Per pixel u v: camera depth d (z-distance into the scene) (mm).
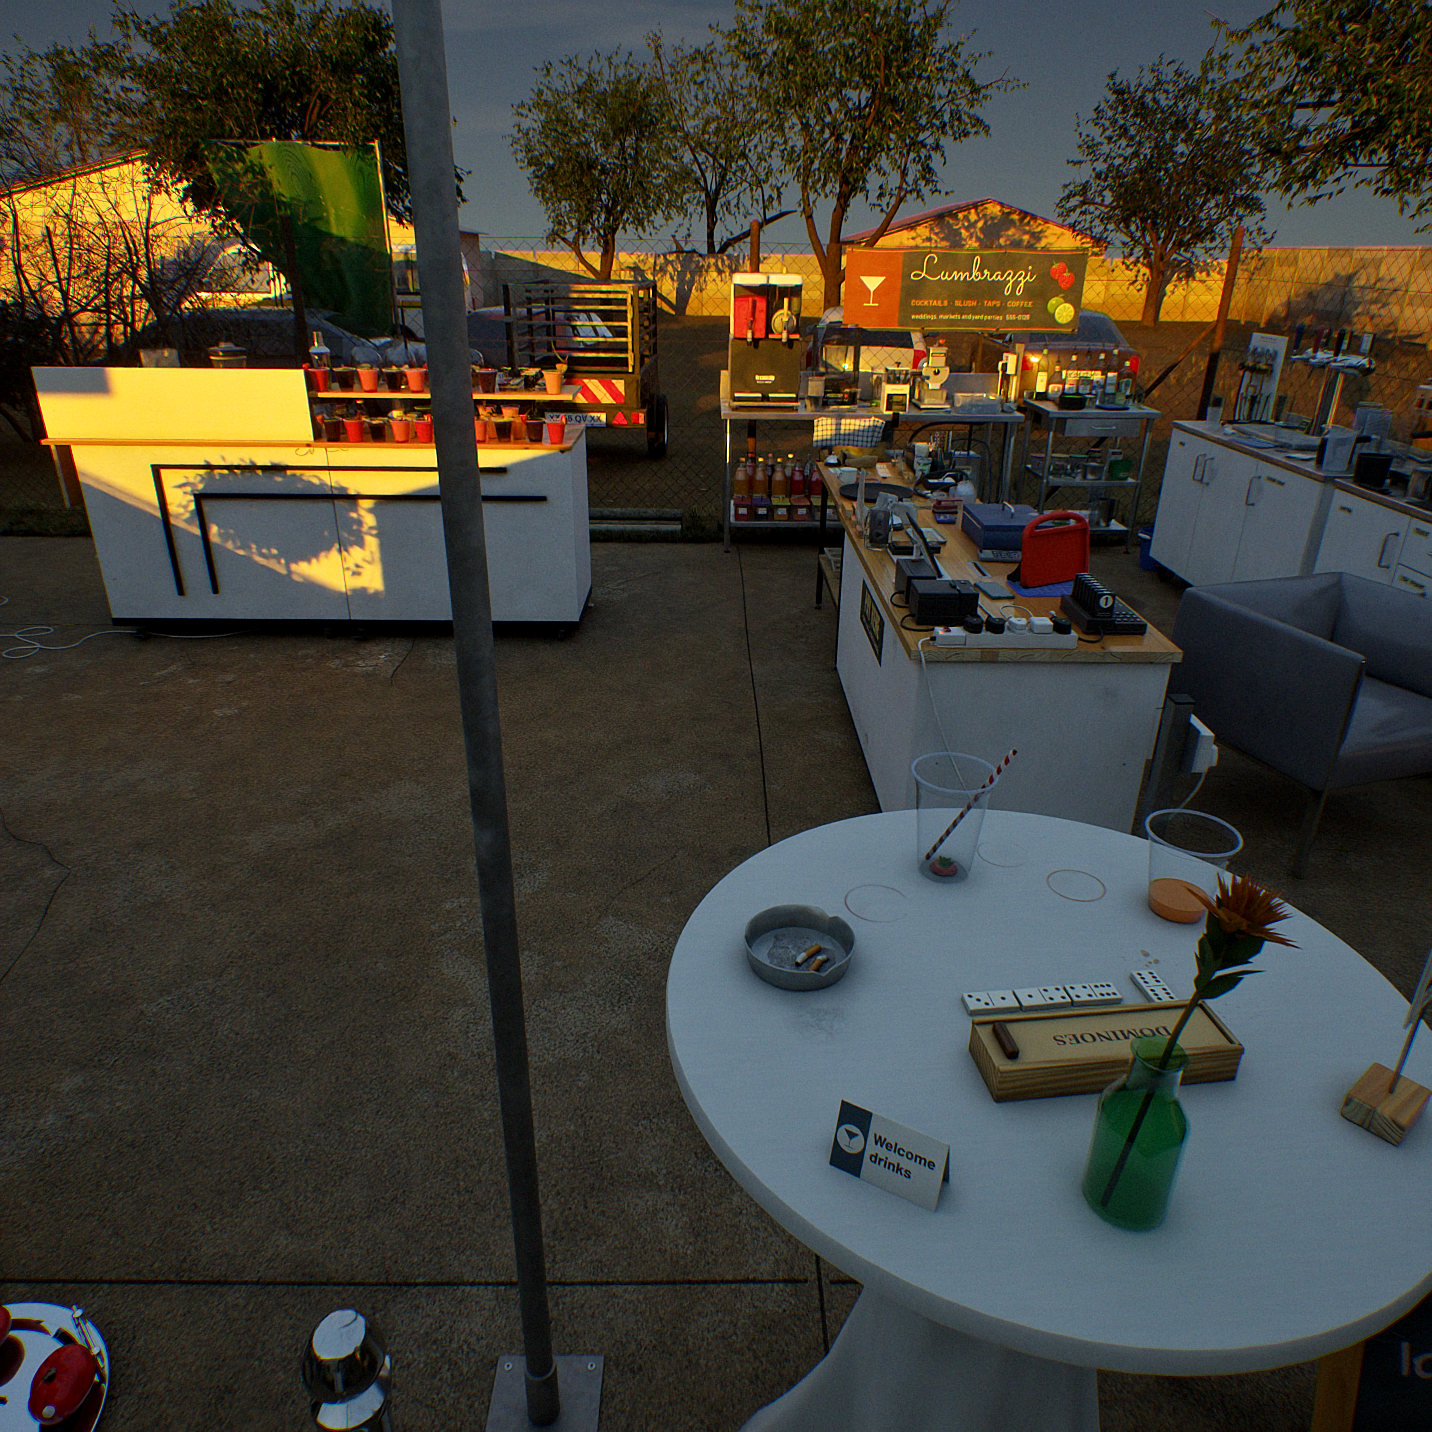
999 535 3622
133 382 4457
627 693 4361
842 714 4188
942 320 6476
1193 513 5431
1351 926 2896
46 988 2591
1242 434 5244
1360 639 3377
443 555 4739
